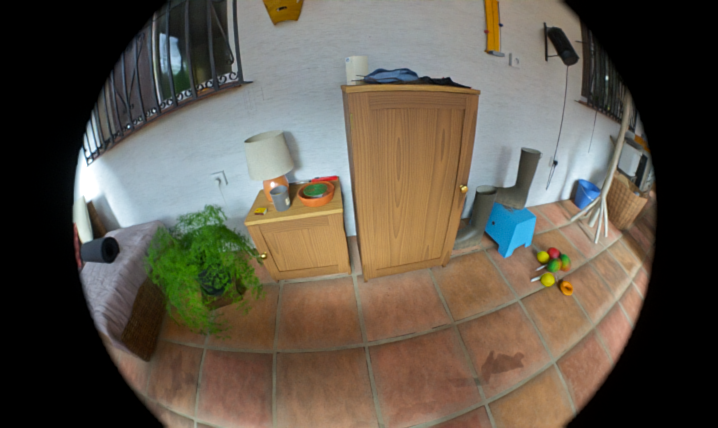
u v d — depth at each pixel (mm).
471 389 618
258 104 903
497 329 820
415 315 954
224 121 907
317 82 900
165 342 730
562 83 966
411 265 1088
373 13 728
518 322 821
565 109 1094
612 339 493
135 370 496
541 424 364
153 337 706
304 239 986
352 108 626
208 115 865
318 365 771
